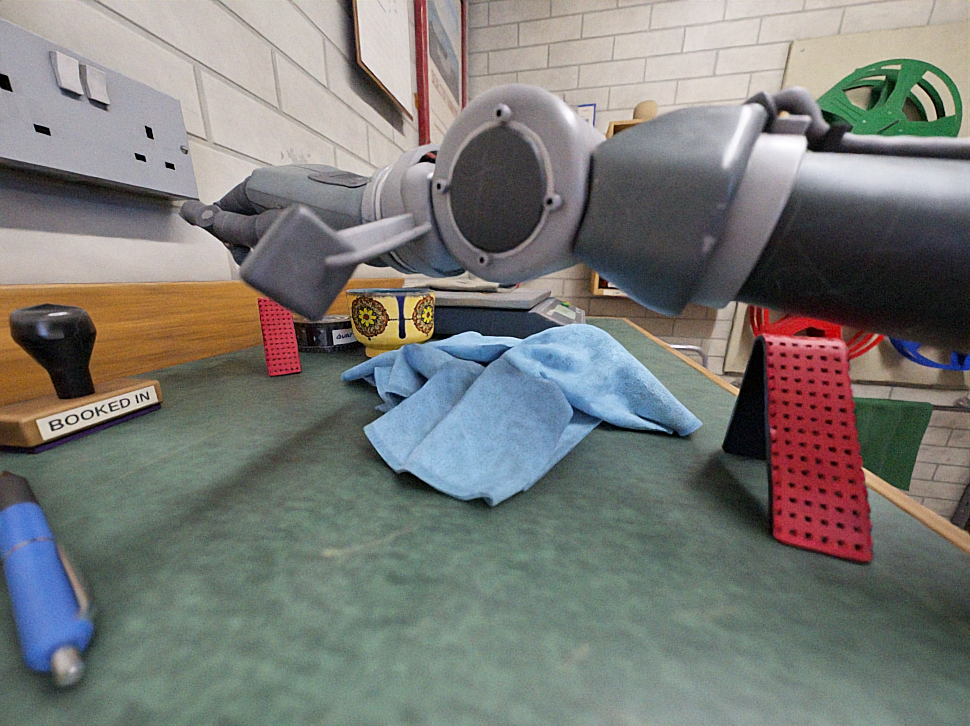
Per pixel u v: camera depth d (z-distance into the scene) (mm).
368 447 177
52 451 169
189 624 87
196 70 345
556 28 1175
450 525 122
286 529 120
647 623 89
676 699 73
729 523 125
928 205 81
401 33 692
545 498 138
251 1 398
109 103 252
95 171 250
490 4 1197
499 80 1251
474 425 154
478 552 111
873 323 97
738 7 1063
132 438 183
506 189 118
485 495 129
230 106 382
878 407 1192
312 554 109
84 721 68
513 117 112
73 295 255
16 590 87
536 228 120
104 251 284
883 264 86
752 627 88
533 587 99
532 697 73
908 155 95
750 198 94
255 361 343
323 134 531
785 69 1072
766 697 73
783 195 90
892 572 105
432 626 87
